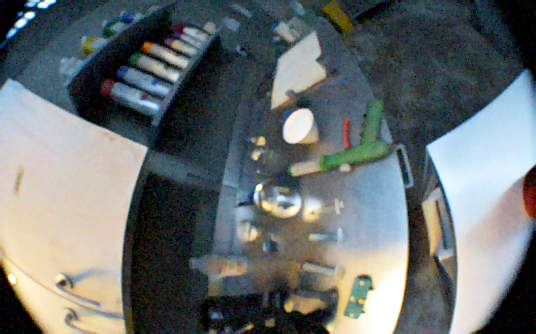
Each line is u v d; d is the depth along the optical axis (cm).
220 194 61.7
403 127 88.8
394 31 101.4
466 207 10.3
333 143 37.8
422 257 49.7
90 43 25.9
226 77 85.0
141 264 35.0
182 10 77.1
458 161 13.7
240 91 88.8
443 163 16.5
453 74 50.7
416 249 55.5
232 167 69.0
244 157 73.5
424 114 74.9
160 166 50.9
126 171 24.8
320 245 30.4
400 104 93.6
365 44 135.1
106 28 30.4
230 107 80.4
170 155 54.5
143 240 38.9
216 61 83.8
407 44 88.6
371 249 21.6
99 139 21.8
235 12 121.7
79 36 27.4
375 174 26.6
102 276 13.9
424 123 74.3
